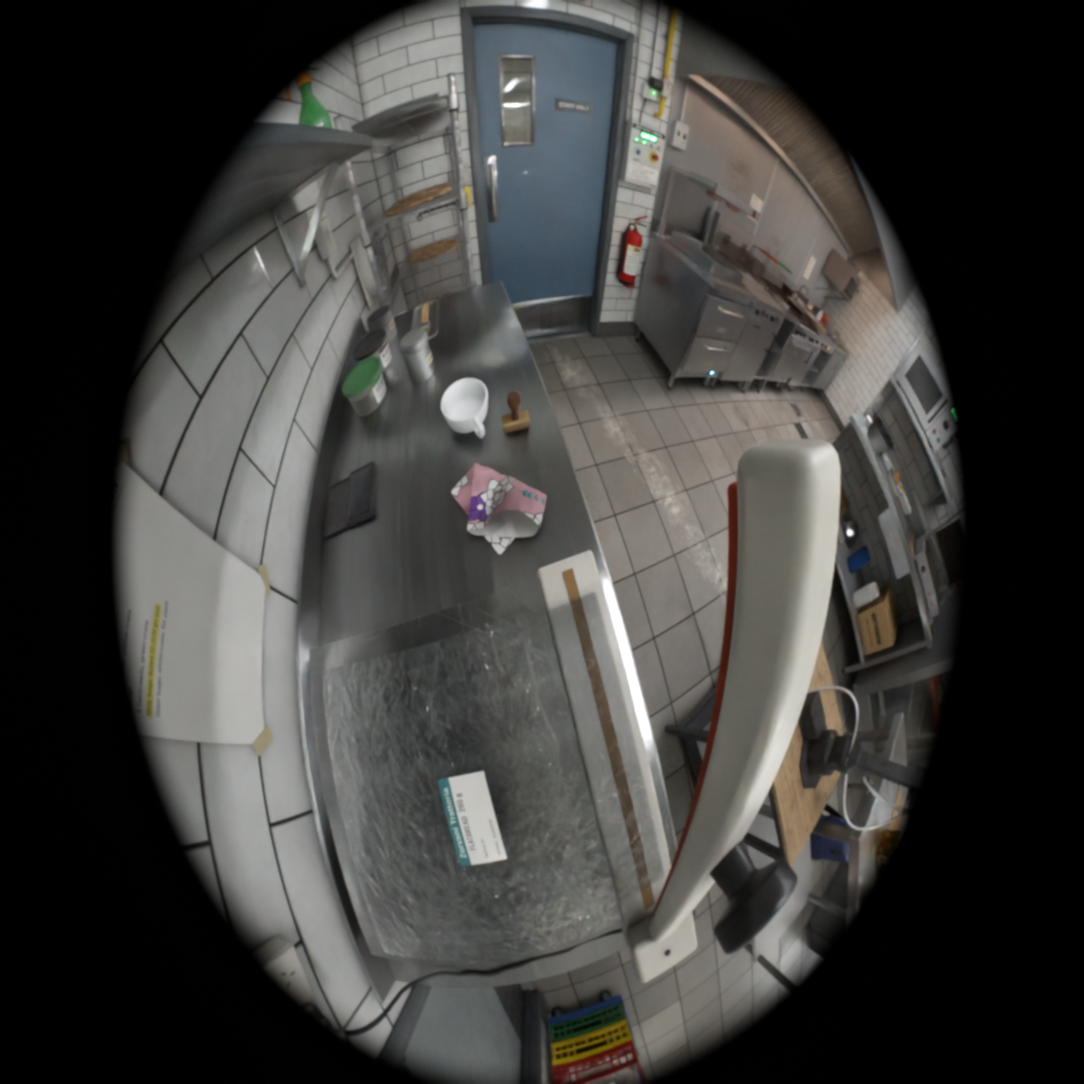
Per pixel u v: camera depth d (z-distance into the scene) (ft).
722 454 5.585
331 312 1.647
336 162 0.654
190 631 0.329
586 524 1.497
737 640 0.197
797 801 1.187
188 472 0.371
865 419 2.791
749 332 4.600
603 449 5.439
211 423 0.492
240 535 0.710
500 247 4.595
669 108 1.931
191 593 0.360
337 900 0.529
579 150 3.044
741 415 6.234
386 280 2.623
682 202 3.795
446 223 3.624
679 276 4.331
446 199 1.743
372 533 1.466
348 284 1.938
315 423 1.495
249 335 0.677
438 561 1.412
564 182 3.628
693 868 0.265
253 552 0.798
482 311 2.356
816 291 5.205
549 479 1.598
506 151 2.880
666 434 5.684
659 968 0.397
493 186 3.333
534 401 1.833
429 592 1.351
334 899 0.530
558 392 6.034
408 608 1.316
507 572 1.397
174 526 0.291
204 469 0.468
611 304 6.260
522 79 5.556
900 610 2.096
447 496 1.554
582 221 4.445
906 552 1.538
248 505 0.782
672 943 0.447
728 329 4.503
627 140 2.632
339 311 1.813
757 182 2.718
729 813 0.196
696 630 4.132
